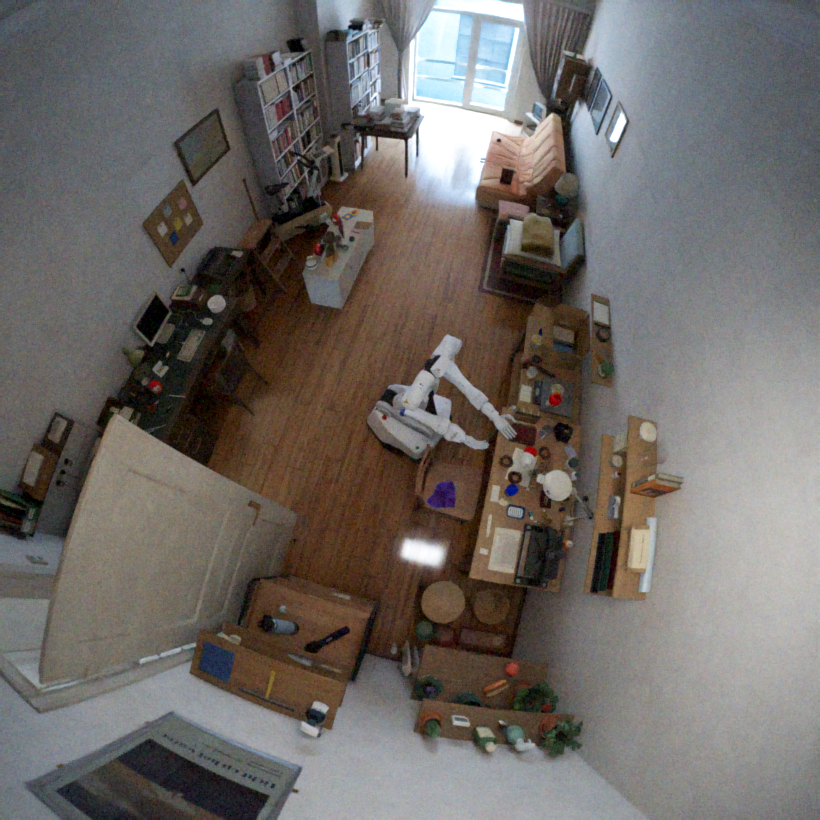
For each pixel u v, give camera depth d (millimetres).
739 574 836
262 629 1919
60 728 469
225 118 2738
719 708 648
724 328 1204
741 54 850
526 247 3444
